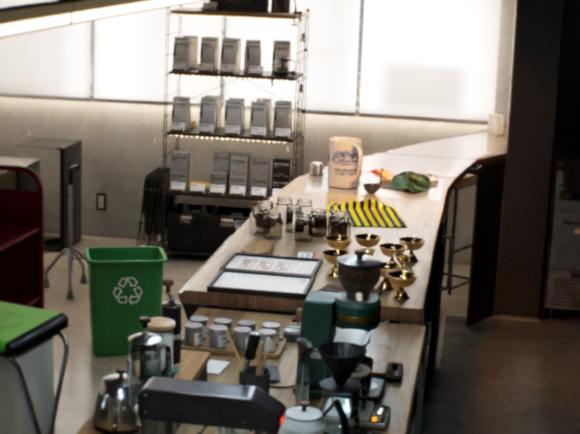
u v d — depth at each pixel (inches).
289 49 314.38
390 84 319.41
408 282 156.58
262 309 157.31
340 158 226.00
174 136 334.14
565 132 293.40
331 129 327.03
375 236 179.28
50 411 158.20
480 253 273.29
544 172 275.79
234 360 138.51
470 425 216.69
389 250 171.07
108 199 340.74
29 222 212.23
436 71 316.85
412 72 317.88
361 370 121.37
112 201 340.67
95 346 244.95
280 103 316.20
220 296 157.85
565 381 240.53
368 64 319.25
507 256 280.99
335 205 211.12
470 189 324.42
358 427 114.54
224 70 311.06
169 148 335.04
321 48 320.32
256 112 314.06
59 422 210.58
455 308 287.93
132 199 339.64
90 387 228.01
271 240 186.42
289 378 133.45
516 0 269.15
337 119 326.24
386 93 320.04
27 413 153.14
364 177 239.49
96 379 232.34
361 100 321.44
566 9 287.49
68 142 327.69
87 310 275.18
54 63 332.44
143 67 328.78
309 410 108.20
